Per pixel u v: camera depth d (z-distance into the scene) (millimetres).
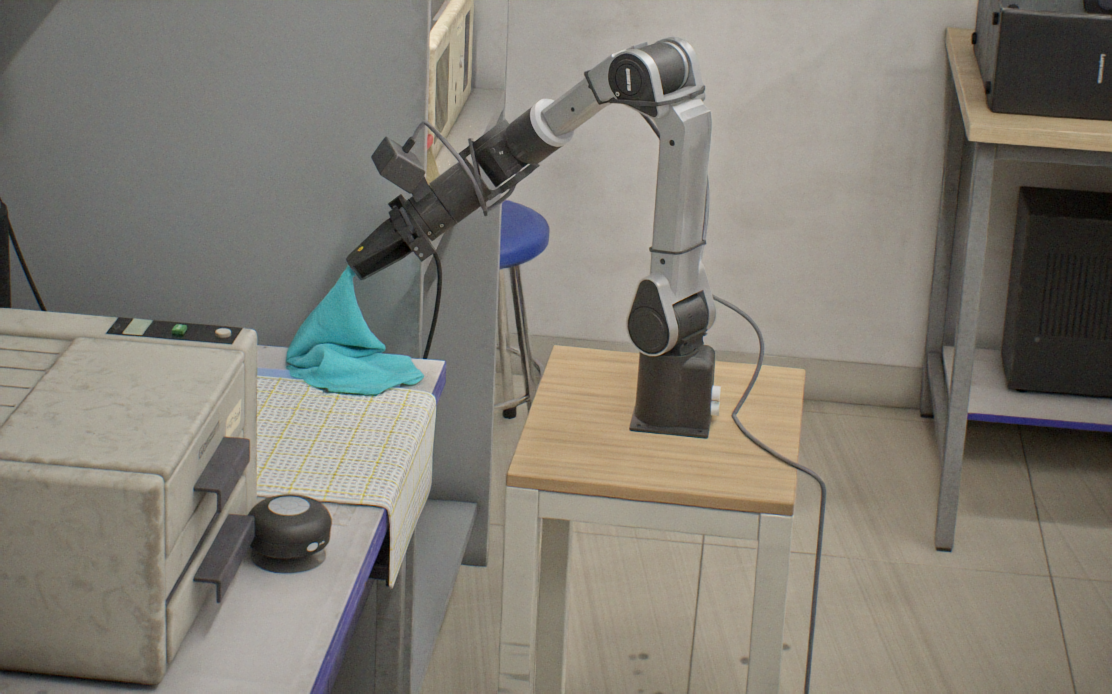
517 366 4510
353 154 2713
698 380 2462
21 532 1906
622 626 3567
